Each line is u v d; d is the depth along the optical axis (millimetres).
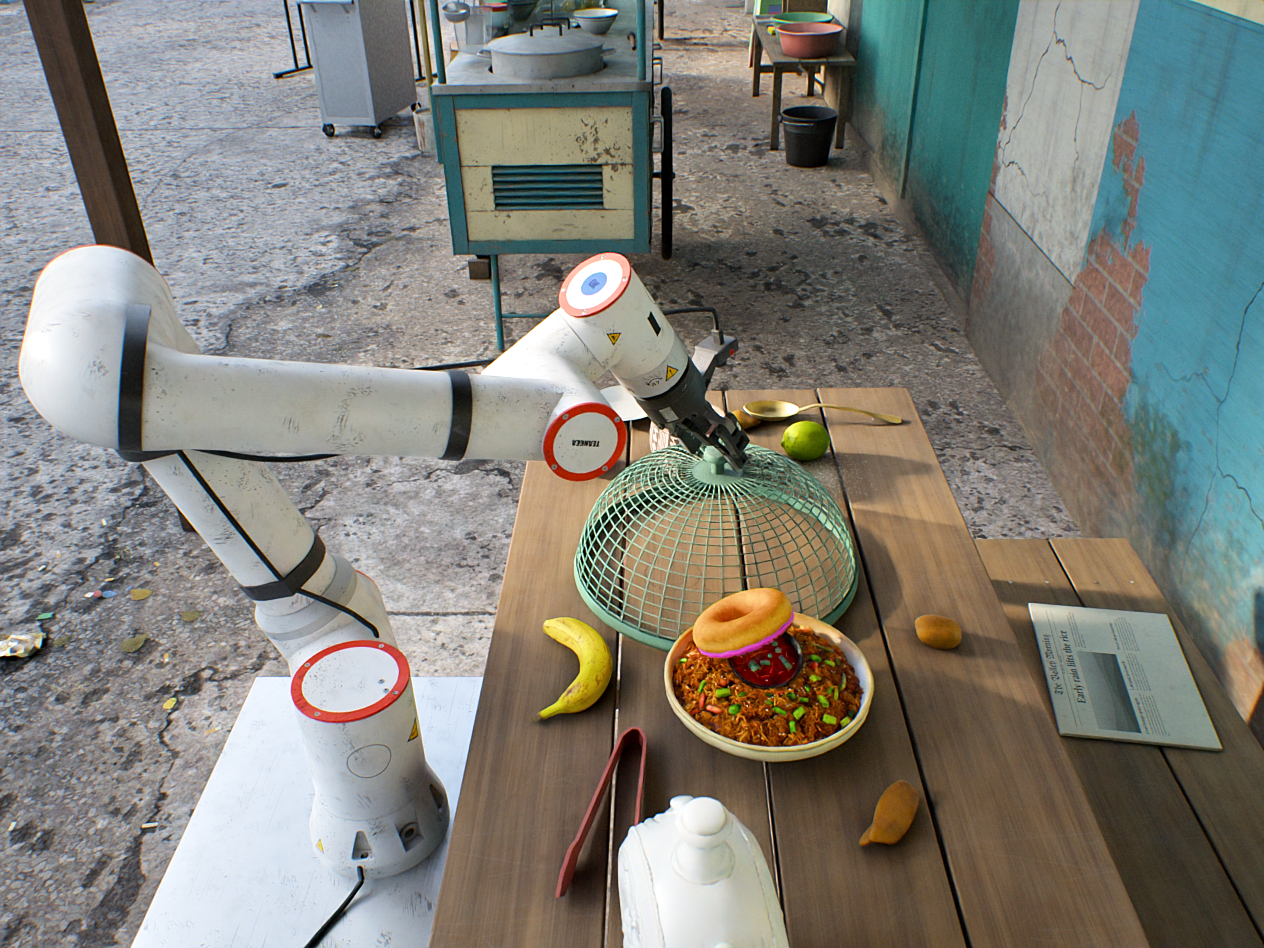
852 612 1229
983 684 1123
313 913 1062
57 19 2057
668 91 3980
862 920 887
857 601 1246
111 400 793
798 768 1030
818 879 922
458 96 3108
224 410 822
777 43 5848
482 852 953
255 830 1152
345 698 1020
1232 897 1241
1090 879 916
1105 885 911
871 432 1586
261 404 833
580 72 3153
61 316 815
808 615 1226
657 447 1463
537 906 904
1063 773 1017
